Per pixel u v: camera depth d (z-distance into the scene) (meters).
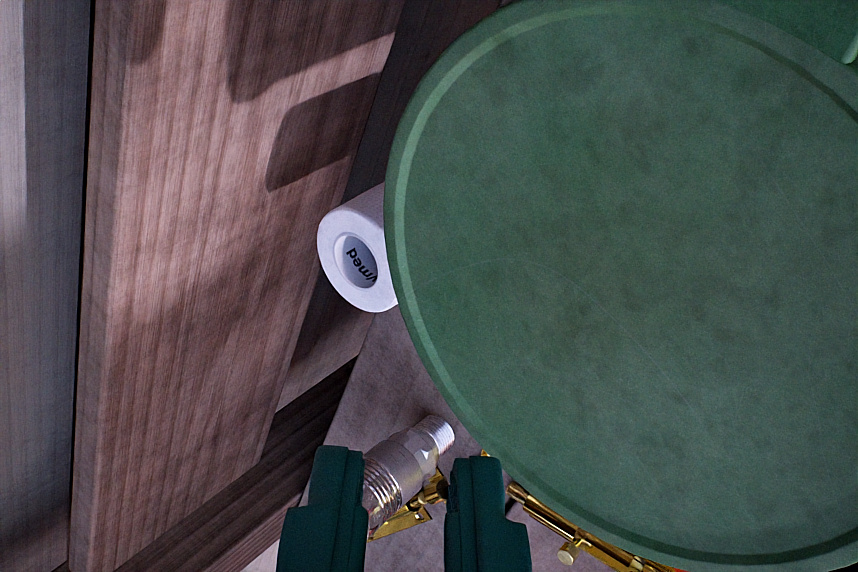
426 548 0.534
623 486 0.243
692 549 0.236
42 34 0.325
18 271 0.401
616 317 0.220
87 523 0.472
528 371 0.247
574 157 0.208
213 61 0.298
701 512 0.229
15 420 0.479
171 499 0.531
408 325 0.269
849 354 0.186
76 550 0.503
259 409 0.546
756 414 0.206
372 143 0.585
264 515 0.590
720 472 0.220
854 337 0.183
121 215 0.315
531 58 0.205
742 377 0.204
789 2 0.163
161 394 0.430
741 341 0.201
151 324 0.380
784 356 0.195
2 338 0.425
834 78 0.163
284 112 0.352
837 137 0.169
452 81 0.222
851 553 0.203
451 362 0.266
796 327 0.191
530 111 0.211
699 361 0.210
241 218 0.380
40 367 0.462
